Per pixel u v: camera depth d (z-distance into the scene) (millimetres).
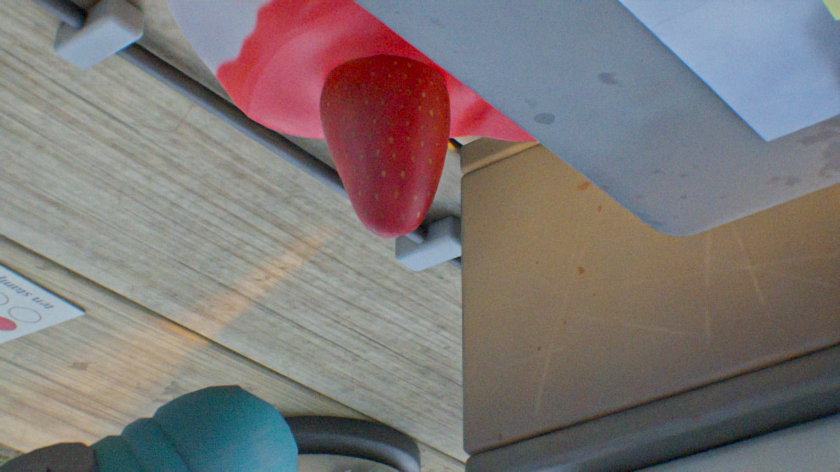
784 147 207
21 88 409
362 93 279
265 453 127
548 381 370
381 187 276
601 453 352
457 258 480
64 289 513
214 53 312
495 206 406
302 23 284
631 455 352
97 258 493
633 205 222
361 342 546
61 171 447
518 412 372
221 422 127
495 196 407
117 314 529
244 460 126
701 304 349
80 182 452
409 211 277
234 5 298
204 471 125
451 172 446
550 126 203
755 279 342
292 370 568
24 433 628
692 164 211
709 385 340
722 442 346
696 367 343
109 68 401
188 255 491
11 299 517
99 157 440
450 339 543
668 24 182
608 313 366
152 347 552
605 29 184
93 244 485
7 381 581
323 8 280
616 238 374
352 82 281
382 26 279
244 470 126
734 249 349
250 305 522
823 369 320
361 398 590
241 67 302
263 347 551
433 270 498
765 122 200
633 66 191
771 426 337
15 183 453
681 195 218
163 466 124
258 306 522
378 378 573
